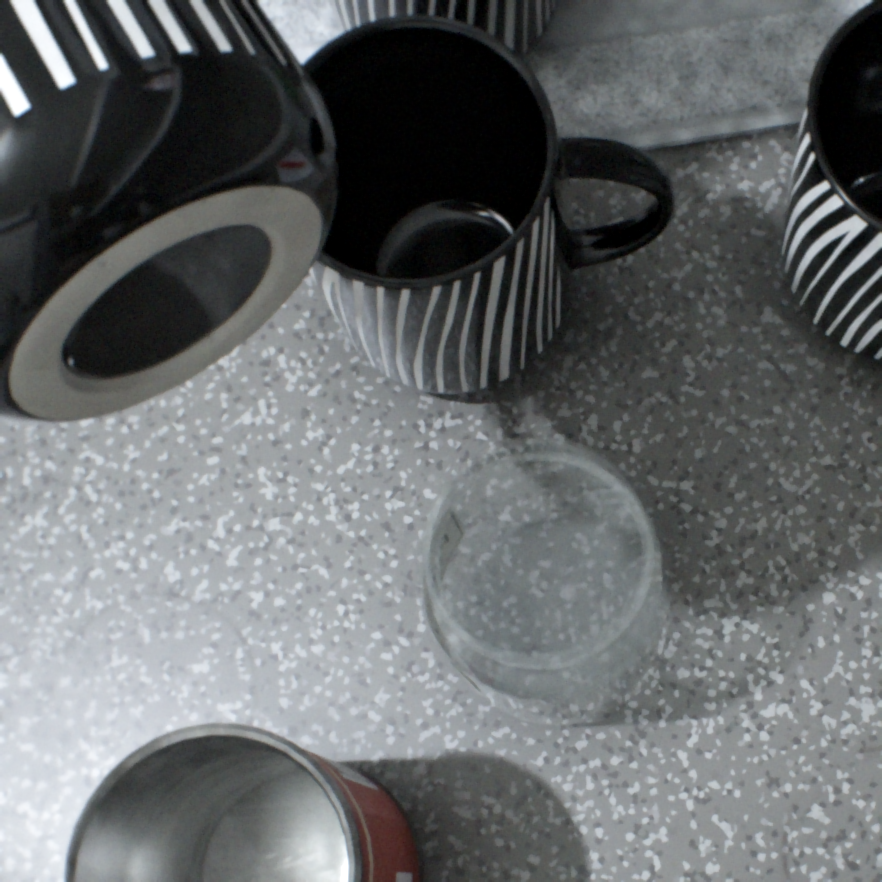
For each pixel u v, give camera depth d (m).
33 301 0.219
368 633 0.498
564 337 0.518
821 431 0.511
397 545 0.504
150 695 0.494
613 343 0.518
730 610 0.499
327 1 0.538
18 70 0.209
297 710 0.493
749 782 0.488
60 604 0.500
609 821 0.486
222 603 0.500
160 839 0.432
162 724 0.492
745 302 0.521
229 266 0.249
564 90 0.532
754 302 0.521
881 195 0.520
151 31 0.217
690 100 0.531
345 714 0.493
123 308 0.238
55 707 0.493
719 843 0.484
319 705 0.493
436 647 0.497
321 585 0.501
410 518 0.506
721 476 0.508
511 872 0.483
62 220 0.212
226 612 0.499
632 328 0.519
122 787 0.384
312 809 0.484
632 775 0.489
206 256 0.241
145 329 0.249
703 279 0.522
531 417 0.512
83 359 0.244
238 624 0.498
